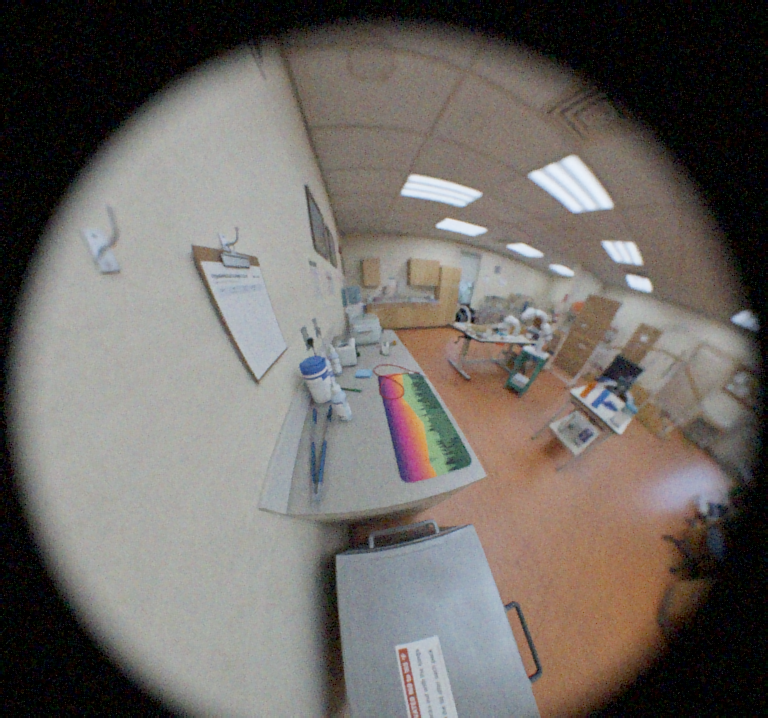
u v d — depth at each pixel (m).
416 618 0.158
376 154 0.586
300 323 0.621
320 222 0.871
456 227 2.172
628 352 1.749
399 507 0.382
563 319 2.762
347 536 0.748
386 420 0.543
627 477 0.615
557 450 1.136
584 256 1.337
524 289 4.068
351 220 2.000
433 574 0.230
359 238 2.803
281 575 0.201
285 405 0.451
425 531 0.500
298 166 0.338
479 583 0.195
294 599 0.191
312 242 0.742
